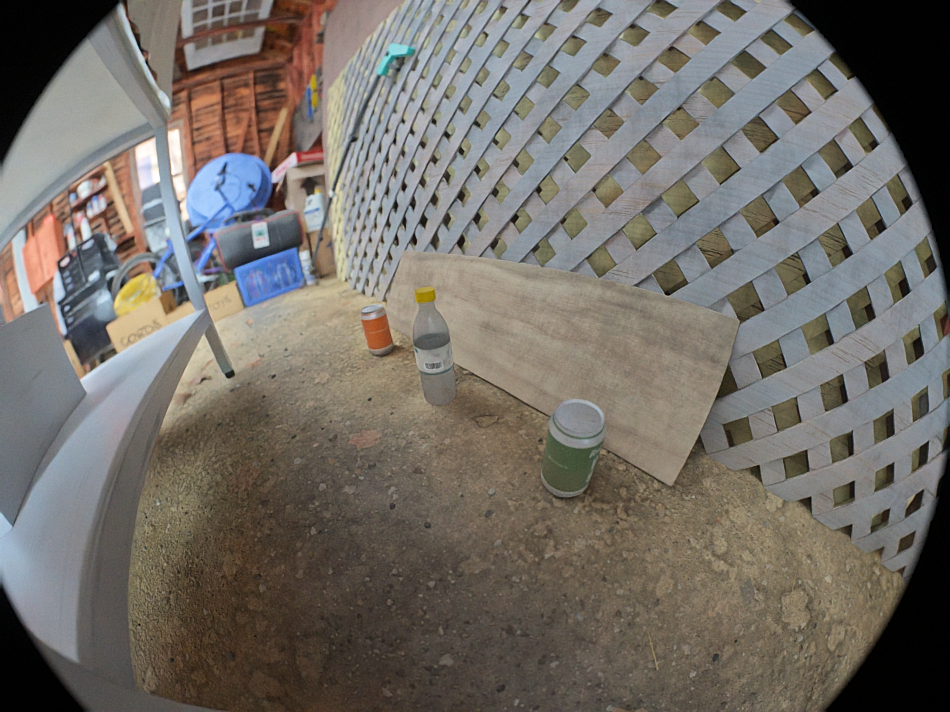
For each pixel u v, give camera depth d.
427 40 0.495
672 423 0.316
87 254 0.895
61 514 0.066
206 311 0.617
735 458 0.294
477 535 0.311
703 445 0.353
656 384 0.337
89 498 0.090
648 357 0.348
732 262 0.247
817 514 0.166
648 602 0.201
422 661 0.192
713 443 0.327
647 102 0.238
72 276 0.842
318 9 0.962
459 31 0.390
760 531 0.207
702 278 0.289
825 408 0.184
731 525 0.234
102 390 0.262
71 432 0.162
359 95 0.821
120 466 0.138
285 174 1.681
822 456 0.171
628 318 0.372
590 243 0.411
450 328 0.654
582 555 0.267
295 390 0.631
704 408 0.285
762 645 0.093
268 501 0.363
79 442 0.145
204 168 1.778
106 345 1.229
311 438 0.483
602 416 0.286
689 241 0.287
